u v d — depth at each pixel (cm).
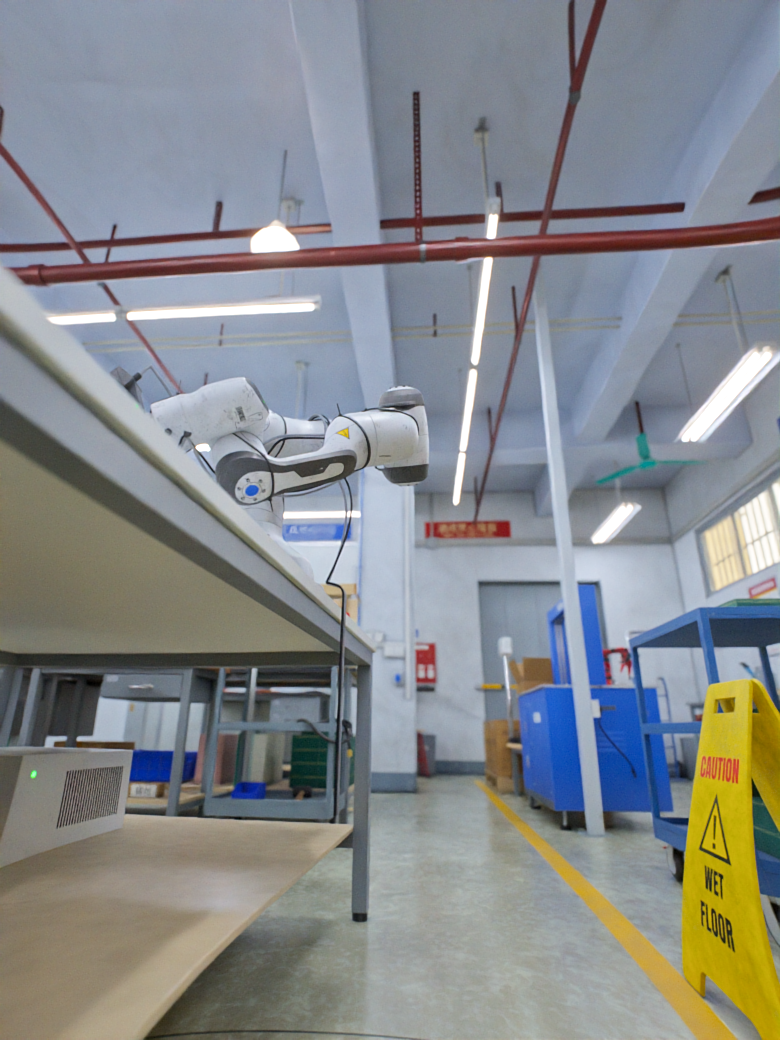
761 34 282.5
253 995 110.1
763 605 178.9
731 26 286.1
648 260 381.7
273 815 246.3
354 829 158.0
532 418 588.5
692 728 176.5
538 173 340.7
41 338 35.9
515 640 731.4
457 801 417.1
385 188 352.3
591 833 279.5
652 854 238.5
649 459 542.7
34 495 59.0
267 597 84.4
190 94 302.0
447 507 788.9
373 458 108.1
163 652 181.6
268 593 81.9
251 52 284.1
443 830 293.7
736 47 292.4
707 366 517.8
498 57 284.4
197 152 330.9
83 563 83.5
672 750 658.4
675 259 351.3
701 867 125.4
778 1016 103.9
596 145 324.1
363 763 163.7
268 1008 105.7
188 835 140.7
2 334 34.0
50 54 295.8
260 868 108.7
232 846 128.8
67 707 359.3
